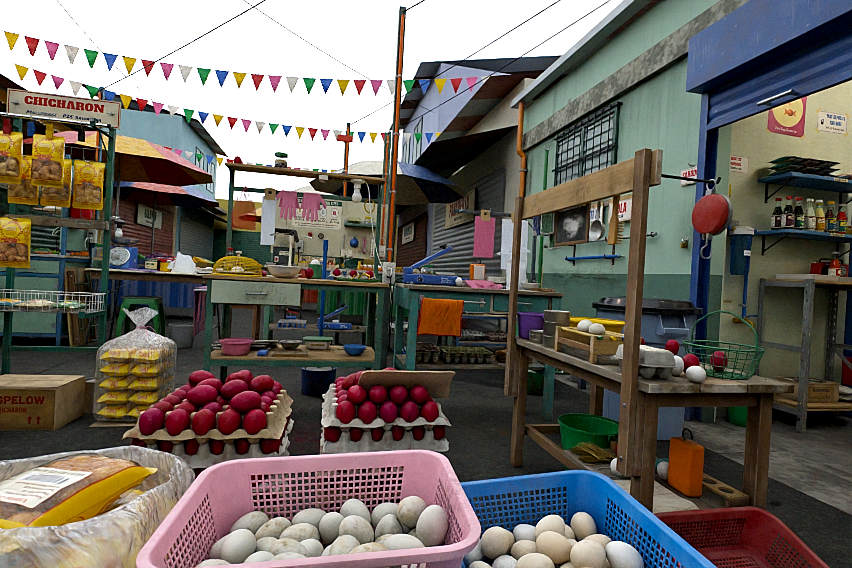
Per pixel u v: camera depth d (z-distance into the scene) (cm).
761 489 129.0
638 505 74.8
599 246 394.4
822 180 285.2
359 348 246.5
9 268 230.6
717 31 259.7
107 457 71.3
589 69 424.6
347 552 59.3
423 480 80.3
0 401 204.9
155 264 443.4
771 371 304.3
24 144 552.6
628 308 121.5
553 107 489.5
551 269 475.0
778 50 227.7
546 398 265.2
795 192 305.8
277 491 77.0
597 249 397.1
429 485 79.3
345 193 500.9
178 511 61.0
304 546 64.8
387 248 280.8
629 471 119.5
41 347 234.9
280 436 94.4
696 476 133.7
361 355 252.2
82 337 418.8
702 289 284.5
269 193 272.4
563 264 451.9
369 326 285.3
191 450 91.8
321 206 488.8
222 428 90.3
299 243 481.3
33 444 192.2
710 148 284.3
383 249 501.0
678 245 306.6
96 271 404.5
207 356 223.8
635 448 119.7
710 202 131.0
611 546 70.4
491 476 185.9
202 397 96.3
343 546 60.0
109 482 63.7
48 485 58.6
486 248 296.1
